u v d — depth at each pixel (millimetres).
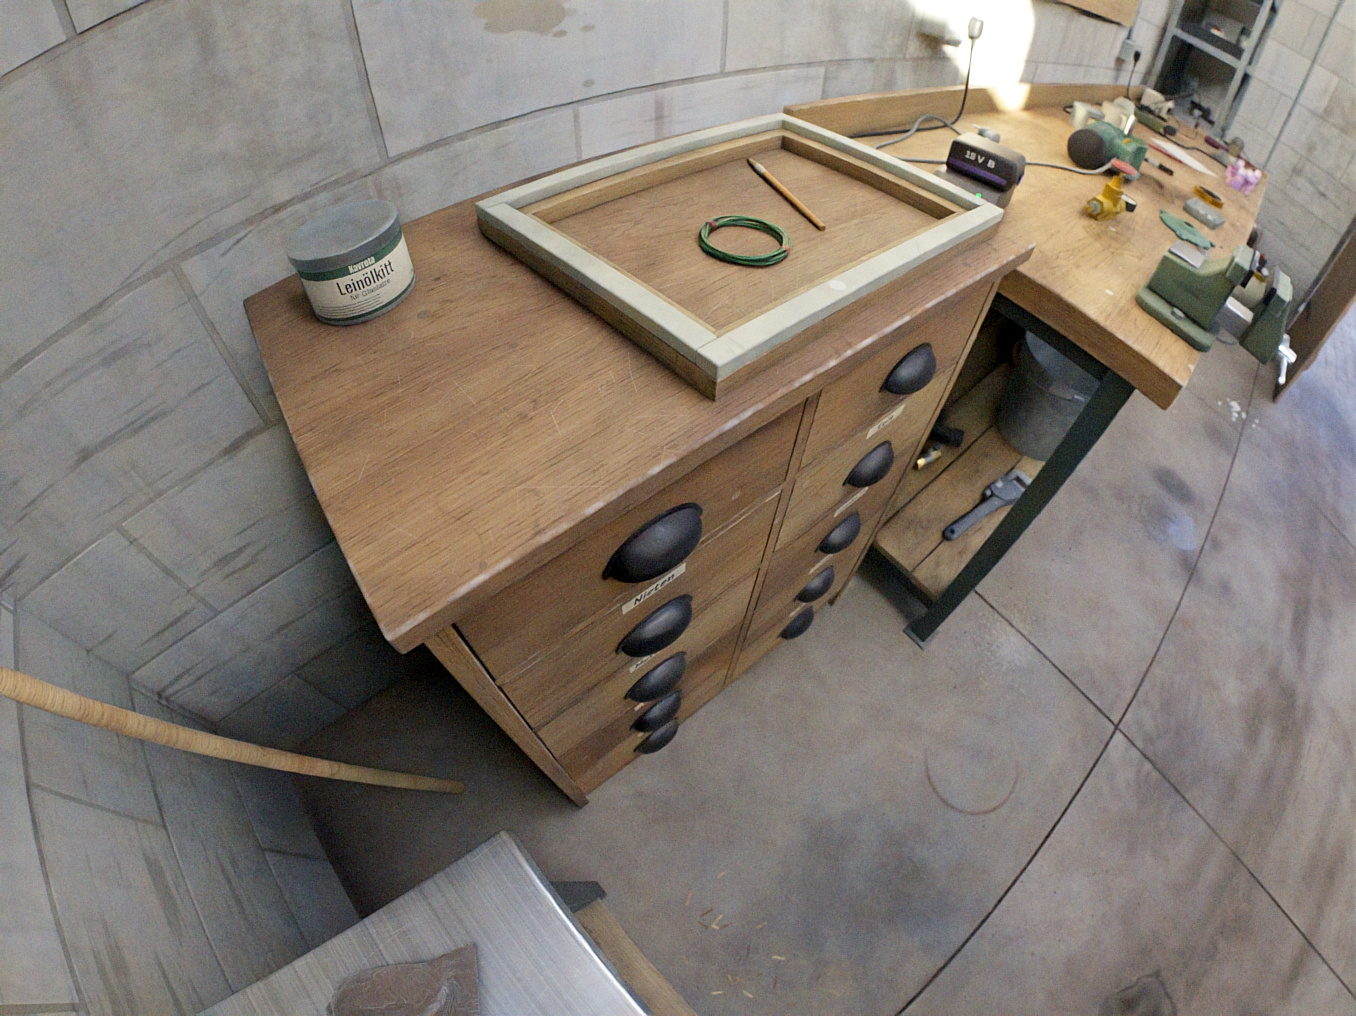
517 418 392
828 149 646
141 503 575
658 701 862
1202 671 1199
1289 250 1976
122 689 660
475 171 614
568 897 587
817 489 676
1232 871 882
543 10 514
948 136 944
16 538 457
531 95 586
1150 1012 735
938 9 799
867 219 573
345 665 1067
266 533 749
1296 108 1524
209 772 776
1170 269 582
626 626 571
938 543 1242
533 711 566
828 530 839
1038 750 1123
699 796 1099
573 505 350
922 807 1070
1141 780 1054
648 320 406
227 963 497
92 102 292
